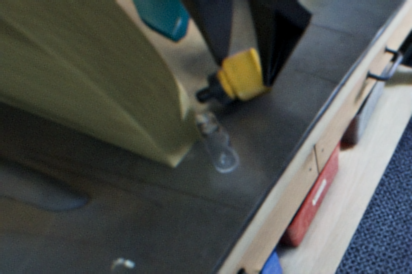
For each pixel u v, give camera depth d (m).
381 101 1.365
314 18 0.445
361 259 1.257
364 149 1.239
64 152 0.304
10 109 0.317
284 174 0.334
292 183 0.434
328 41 0.421
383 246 1.302
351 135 1.187
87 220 0.277
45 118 0.318
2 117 0.312
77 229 0.273
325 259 1.024
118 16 0.233
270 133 0.339
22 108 0.314
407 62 1.819
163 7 0.362
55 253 0.263
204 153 0.320
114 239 0.271
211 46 0.307
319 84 0.380
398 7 0.479
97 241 0.269
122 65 0.237
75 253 0.264
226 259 0.283
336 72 0.392
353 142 1.221
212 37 0.302
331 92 0.375
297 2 0.269
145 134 0.264
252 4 0.250
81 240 0.269
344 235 1.068
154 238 0.275
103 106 0.248
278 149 0.330
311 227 1.070
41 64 0.232
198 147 0.323
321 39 0.422
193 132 0.314
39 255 0.262
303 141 0.338
